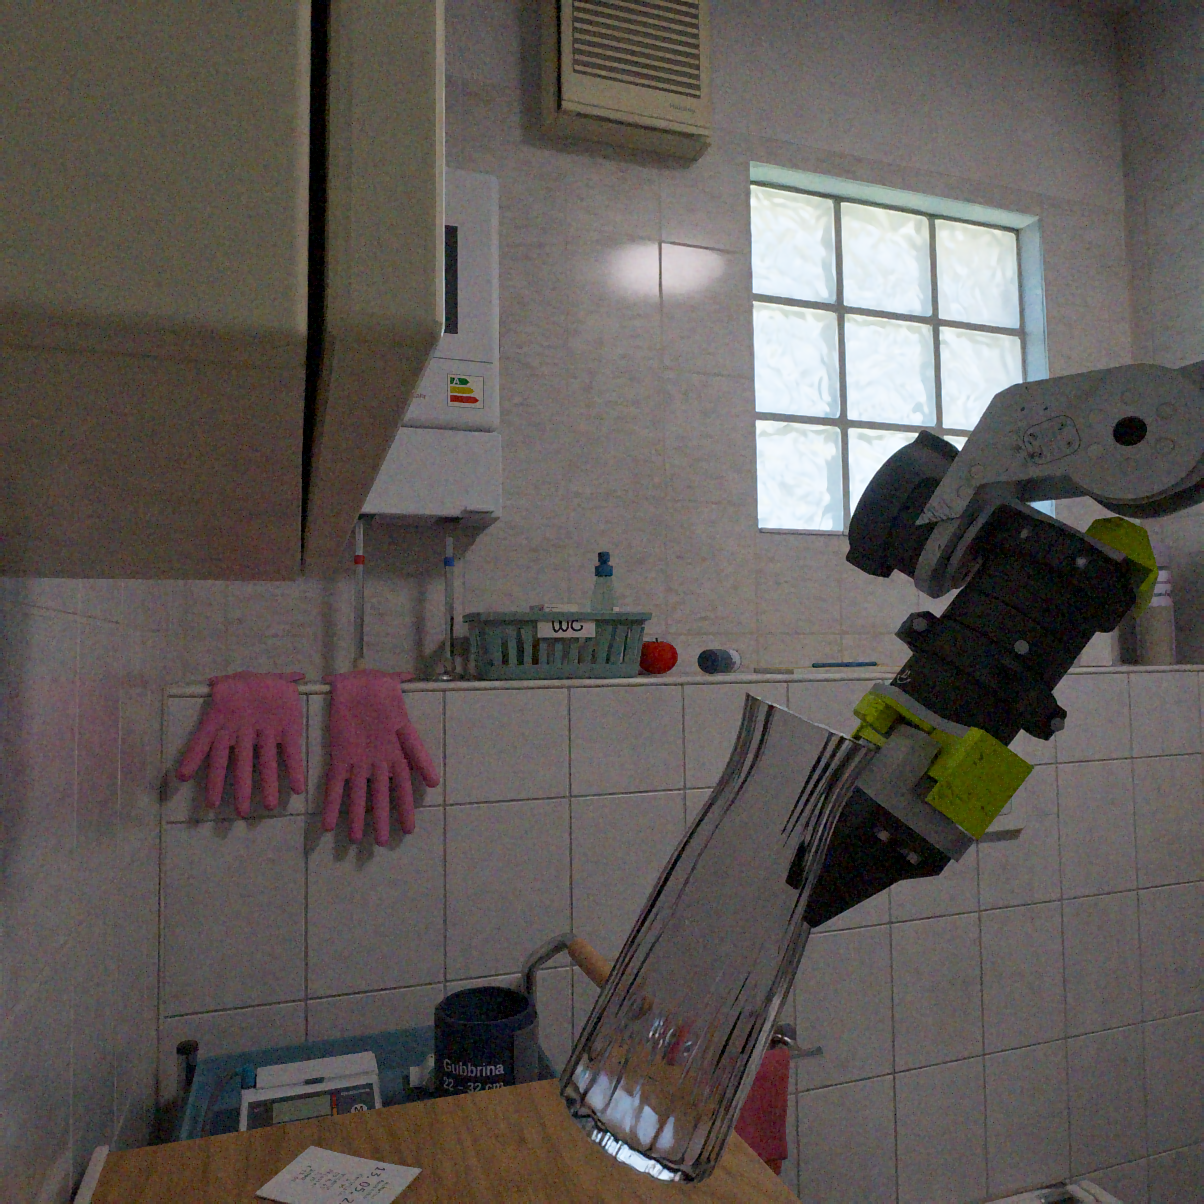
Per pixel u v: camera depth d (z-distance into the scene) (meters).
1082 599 0.375
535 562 1.275
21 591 0.452
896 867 0.363
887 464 0.421
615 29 1.288
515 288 1.290
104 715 0.656
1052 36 1.670
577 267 1.323
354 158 0.111
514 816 1.061
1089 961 1.331
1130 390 0.355
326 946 0.984
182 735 0.950
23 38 0.098
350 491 0.214
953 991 1.249
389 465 1.125
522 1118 0.637
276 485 0.195
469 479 1.157
